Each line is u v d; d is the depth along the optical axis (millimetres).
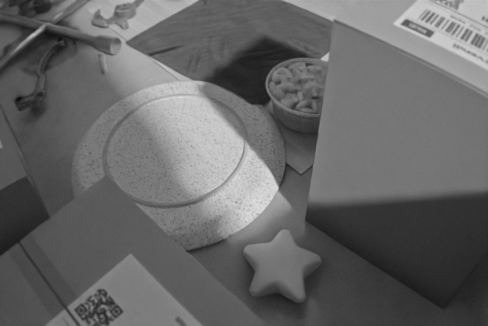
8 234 439
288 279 413
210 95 597
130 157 528
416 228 375
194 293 303
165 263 319
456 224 340
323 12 773
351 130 362
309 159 543
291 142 561
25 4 829
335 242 470
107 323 287
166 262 319
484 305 413
